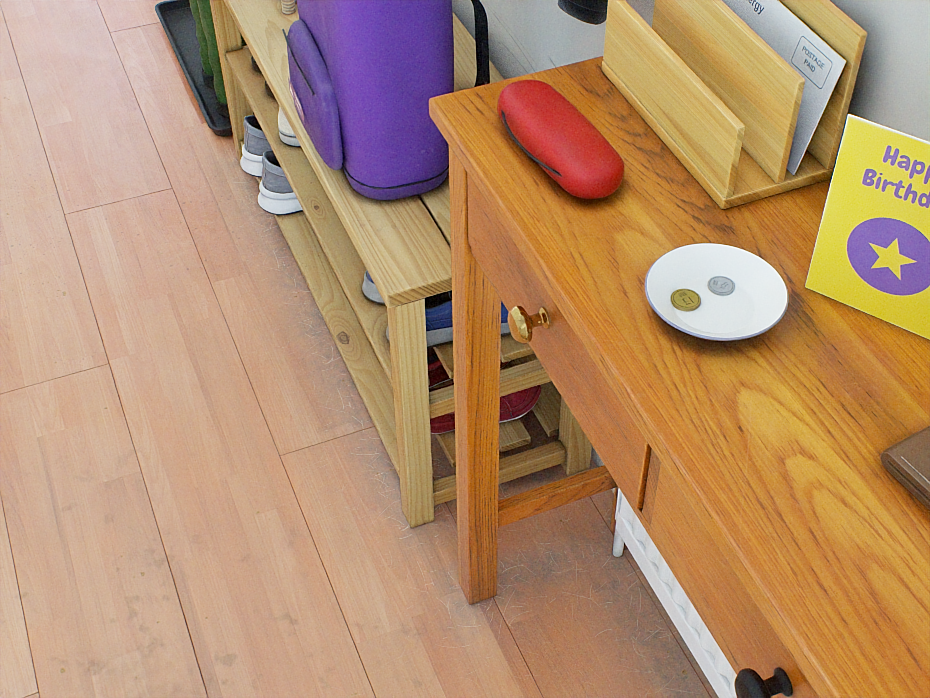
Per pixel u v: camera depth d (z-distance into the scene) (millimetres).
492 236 1187
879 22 1023
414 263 1531
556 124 1101
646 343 971
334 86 1510
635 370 952
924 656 782
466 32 1888
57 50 2716
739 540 843
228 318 2141
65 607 1748
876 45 1035
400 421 1680
